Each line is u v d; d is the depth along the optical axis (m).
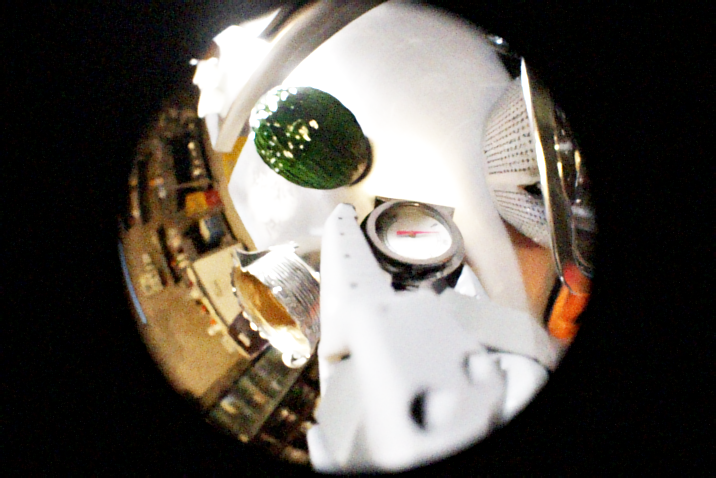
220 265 1.272
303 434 0.938
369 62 0.075
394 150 0.097
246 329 0.899
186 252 1.024
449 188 0.092
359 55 0.074
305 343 0.091
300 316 0.068
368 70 0.078
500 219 0.082
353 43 0.069
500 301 0.096
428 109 0.078
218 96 0.140
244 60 0.102
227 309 1.111
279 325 0.109
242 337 1.072
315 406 1.363
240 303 0.095
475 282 0.055
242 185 0.165
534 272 0.076
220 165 1.511
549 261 0.067
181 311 0.936
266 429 0.688
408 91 0.077
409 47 0.060
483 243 0.092
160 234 1.003
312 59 0.085
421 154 0.091
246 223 0.184
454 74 0.059
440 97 0.071
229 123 0.160
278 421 0.919
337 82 0.089
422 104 0.078
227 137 0.181
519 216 0.054
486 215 0.086
